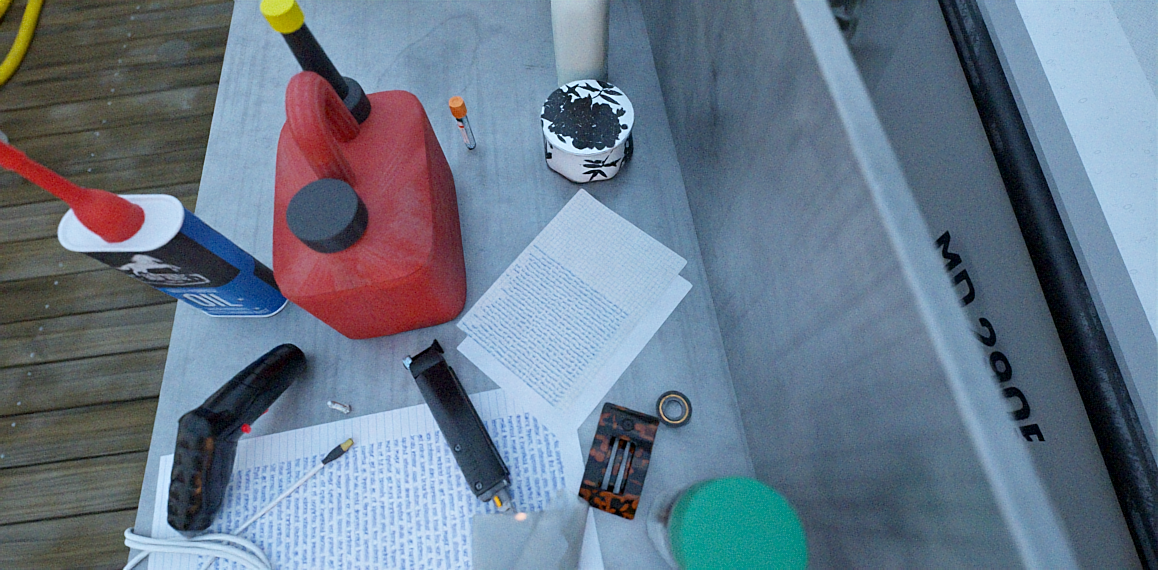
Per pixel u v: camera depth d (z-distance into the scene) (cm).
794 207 32.5
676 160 61.0
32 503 135.8
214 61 194.7
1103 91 60.4
